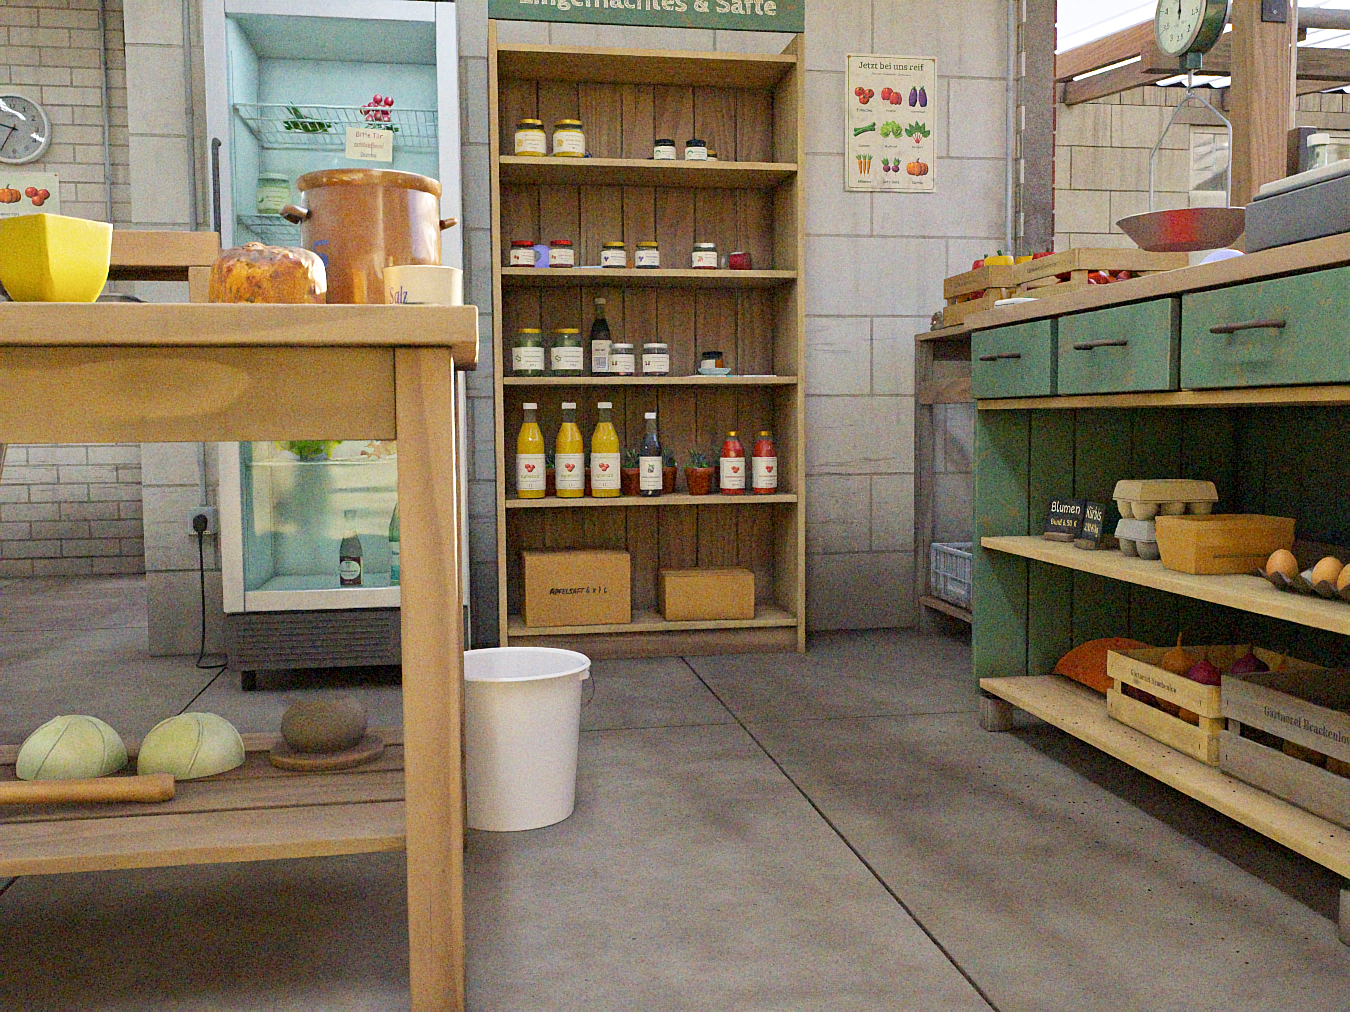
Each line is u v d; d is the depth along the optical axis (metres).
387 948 1.570
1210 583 1.872
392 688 3.102
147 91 3.443
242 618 3.006
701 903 1.707
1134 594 2.704
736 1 3.367
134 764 1.677
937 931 1.608
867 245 3.817
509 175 3.466
